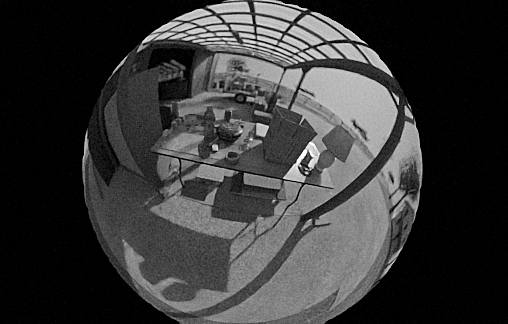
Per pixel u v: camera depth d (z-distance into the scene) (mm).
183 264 619
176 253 679
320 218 1398
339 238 1189
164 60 1435
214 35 830
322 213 1107
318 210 1091
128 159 707
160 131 887
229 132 816
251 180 1300
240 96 3594
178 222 939
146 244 523
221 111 2950
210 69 3520
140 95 319
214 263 766
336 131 658
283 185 1515
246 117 2994
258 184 1289
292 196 1599
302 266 869
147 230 661
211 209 1184
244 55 2962
